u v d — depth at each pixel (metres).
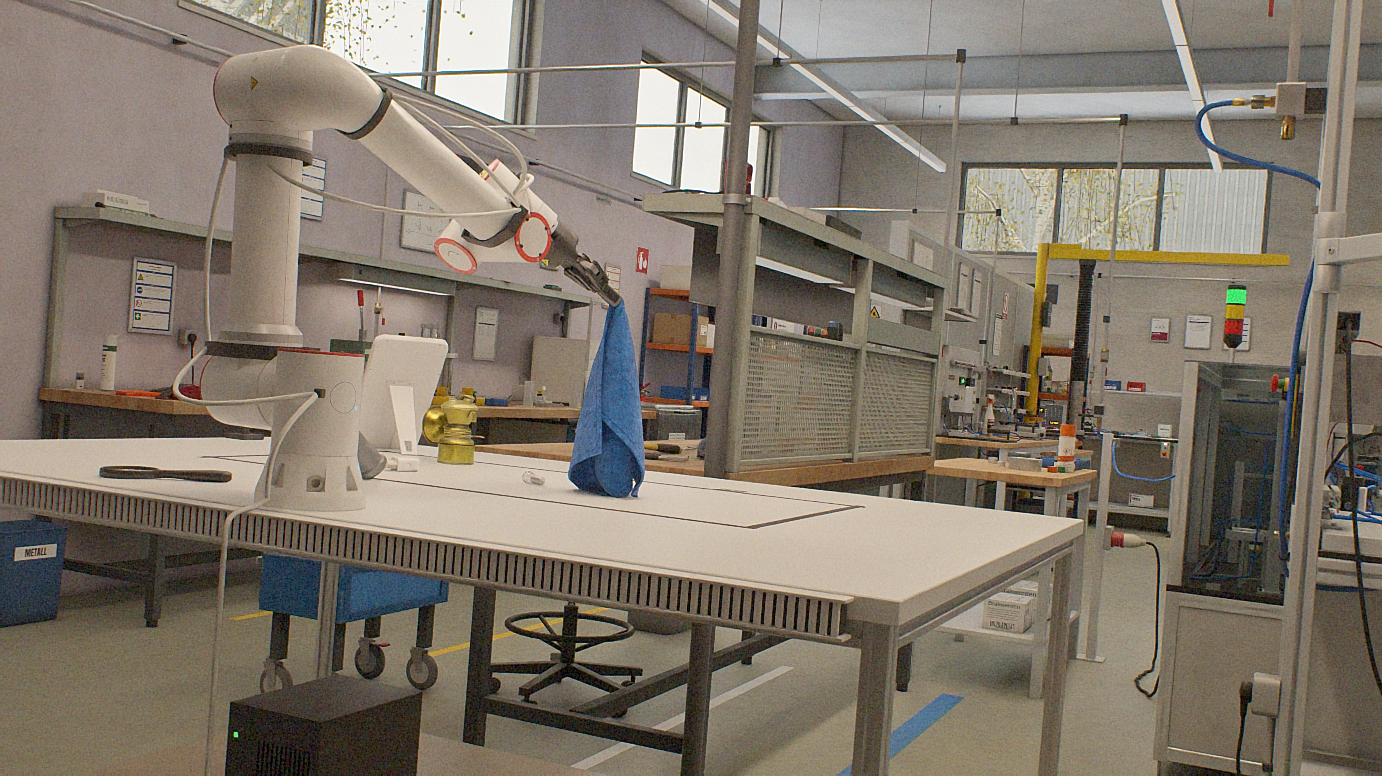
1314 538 2.377
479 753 2.999
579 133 9.116
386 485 2.156
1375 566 2.335
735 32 10.829
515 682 4.638
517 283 8.538
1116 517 12.937
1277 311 12.377
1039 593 5.031
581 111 9.118
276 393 1.771
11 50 5.120
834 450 3.937
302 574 4.019
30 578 4.952
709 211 3.217
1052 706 2.523
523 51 8.588
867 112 10.784
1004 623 5.172
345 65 1.788
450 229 2.106
